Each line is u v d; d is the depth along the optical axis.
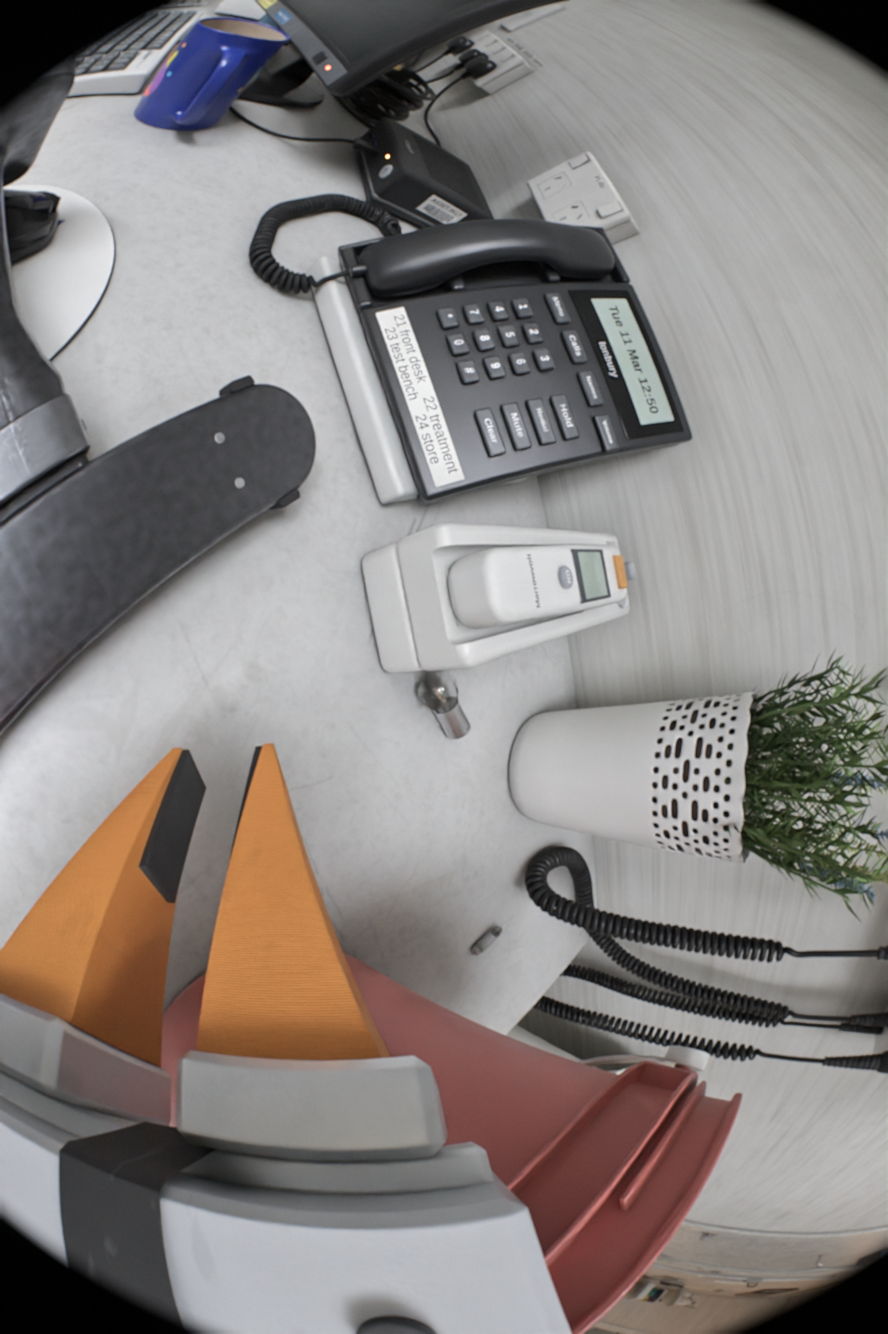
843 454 0.209
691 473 0.289
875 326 0.155
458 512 0.293
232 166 0.139
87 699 0.128
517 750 0.310
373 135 0.194
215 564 0.172
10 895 0.089
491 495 0.322
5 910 0.085
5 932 0.082
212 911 0.154
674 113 0.151
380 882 0.224
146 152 0.087
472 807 0.284
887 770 0.130
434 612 0.196
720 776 0.204
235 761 0.174
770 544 0.262
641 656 0.349
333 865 0.204
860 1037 0.213
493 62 0.178
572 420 0.237
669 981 0.316
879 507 0.200
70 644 0.103
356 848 0.216
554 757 0.284
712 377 0.256
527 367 0.225
